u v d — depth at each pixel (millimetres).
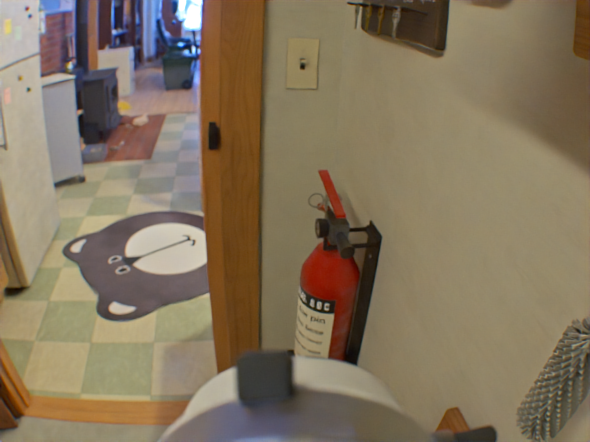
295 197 1050
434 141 541
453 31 458
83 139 3753
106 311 1915
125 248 2405
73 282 2090
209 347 1792
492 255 426
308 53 880
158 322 1900
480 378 440
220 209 1030
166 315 1948
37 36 1922
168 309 1987
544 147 332
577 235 296
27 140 1960
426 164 569
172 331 1858
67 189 3077
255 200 1016
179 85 6181
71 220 2661
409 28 536
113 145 3975
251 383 81
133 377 1592
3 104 1524
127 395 1504
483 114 424
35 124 2062
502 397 394
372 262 789
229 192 994
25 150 1940
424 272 590
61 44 3892
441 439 111
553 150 320
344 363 136
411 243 630
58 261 2241
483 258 443
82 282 2099
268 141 968
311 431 68
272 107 931
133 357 1690
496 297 418
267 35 849
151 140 4110
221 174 969
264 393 81
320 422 72
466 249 479
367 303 823
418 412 599
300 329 833
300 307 813
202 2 826
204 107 904
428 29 485
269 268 1138
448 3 452
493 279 424
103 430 1334
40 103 2113
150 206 2888
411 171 617
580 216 292
